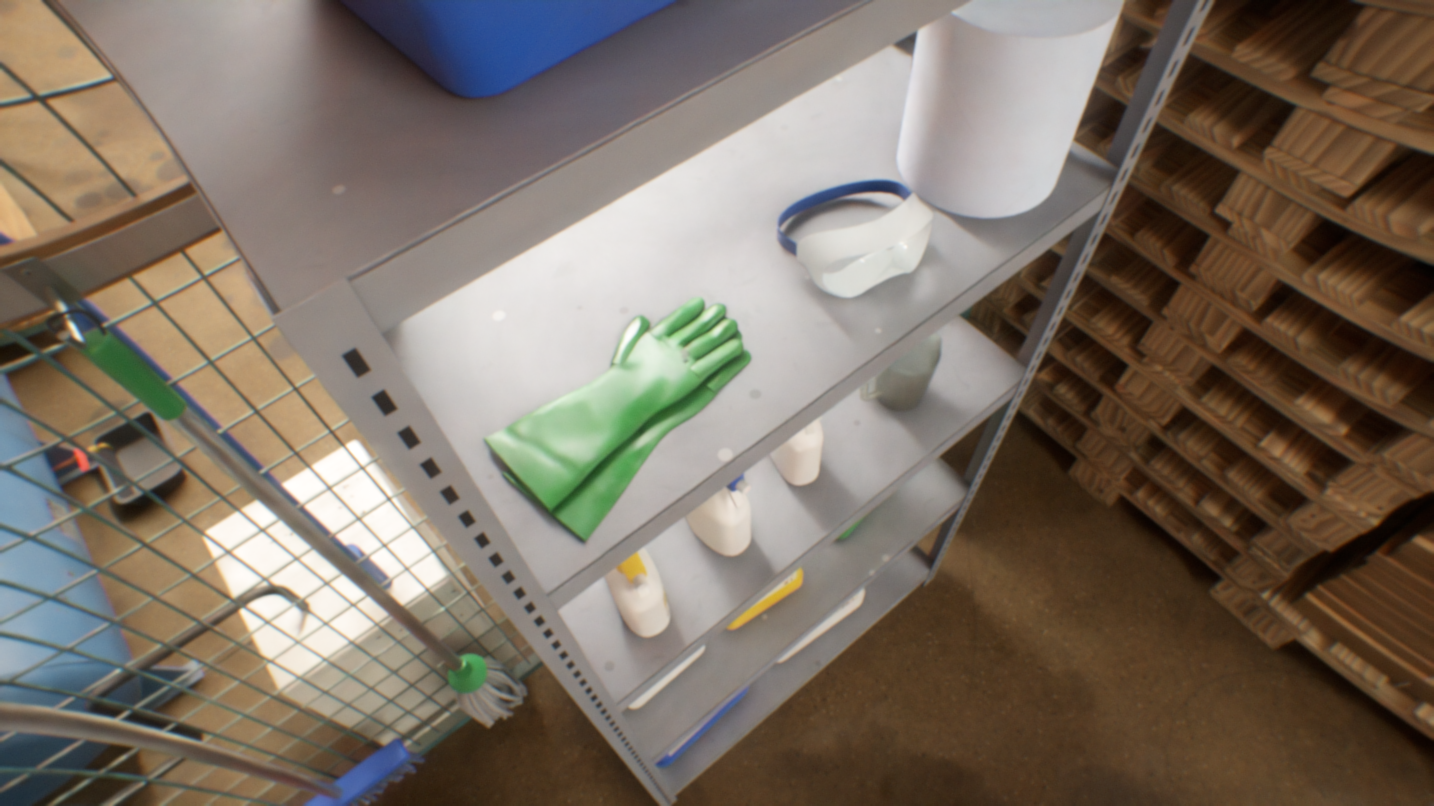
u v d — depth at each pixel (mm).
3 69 623
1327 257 1457
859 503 1274
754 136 1089
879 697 2051
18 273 688
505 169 427
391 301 414
